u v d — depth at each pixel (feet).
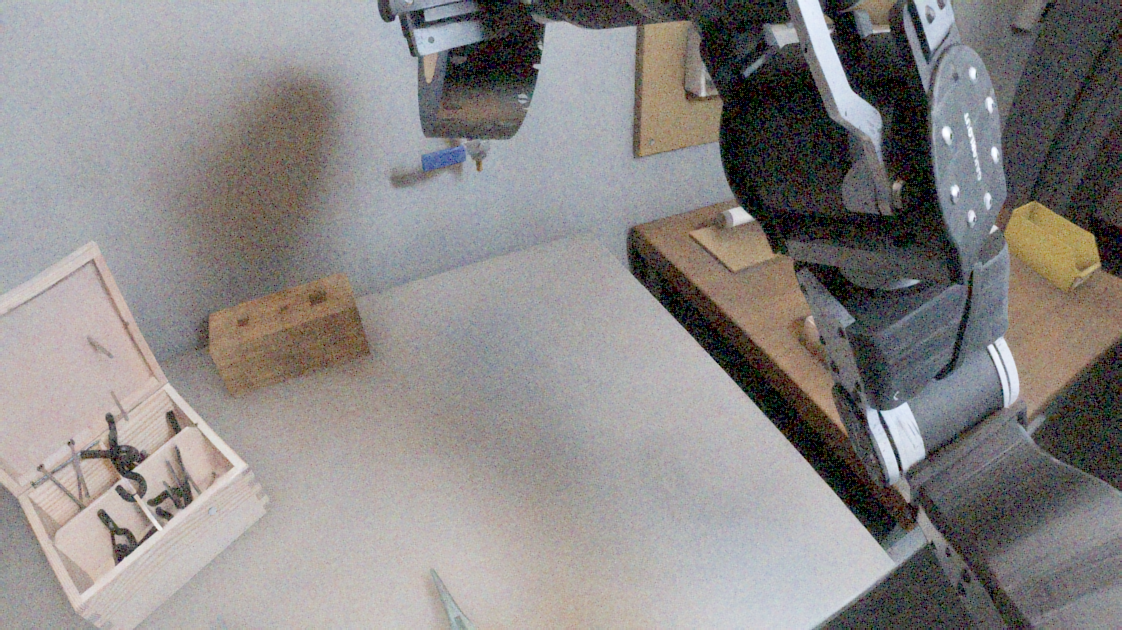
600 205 3.013
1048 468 0.634
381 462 1.965
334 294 2.269
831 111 0.478
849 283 0.740
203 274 2.309
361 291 2.711
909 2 0.434
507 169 2.672
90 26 1.577
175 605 1.516
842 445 2.095
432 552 1.712
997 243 0.614
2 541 1.632
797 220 0.775
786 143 0.642
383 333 2.453
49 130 1.687
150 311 2.275
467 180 2.620
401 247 2.672
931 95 0.467
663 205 3.190
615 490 1.866
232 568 1.636
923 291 0.641
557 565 1.675
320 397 2.190
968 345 0.671
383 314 2.544
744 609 1.529
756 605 1.535
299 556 1.686
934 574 4.246
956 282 0.571
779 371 2.352
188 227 2.166
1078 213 6.805
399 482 1.904
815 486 1.825
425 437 2.045
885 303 0.666
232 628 1.481
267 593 1.582
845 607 1.521
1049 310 2.527
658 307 2.528
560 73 2.498
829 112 0.481
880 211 0.557
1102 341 2.329
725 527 1.741
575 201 2.934
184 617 1.489
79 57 1.612
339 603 1.574
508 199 2.767
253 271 2.412
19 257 1.860
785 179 0.668
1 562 1.574
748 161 0.701
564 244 2.895
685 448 1.978
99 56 1.642
